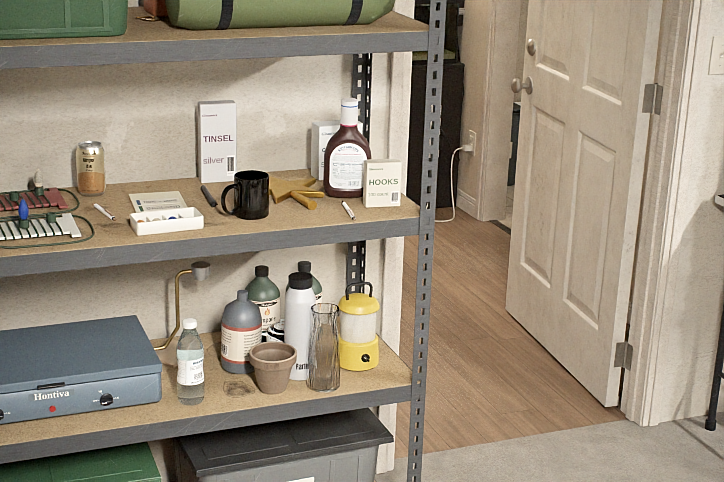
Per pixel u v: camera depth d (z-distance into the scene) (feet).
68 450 8.700
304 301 9.382
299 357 9.531
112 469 9.191
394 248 10.900
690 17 11.306
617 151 12.394
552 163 13.936
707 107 11.716
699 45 11.386
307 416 9.344
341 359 9.814
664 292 12.245
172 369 9.734
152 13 8.900
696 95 11.561
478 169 18.890
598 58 12.681
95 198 9.322
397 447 12.157
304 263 10.206
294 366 9.562
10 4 7.742
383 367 9.887
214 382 9.536
